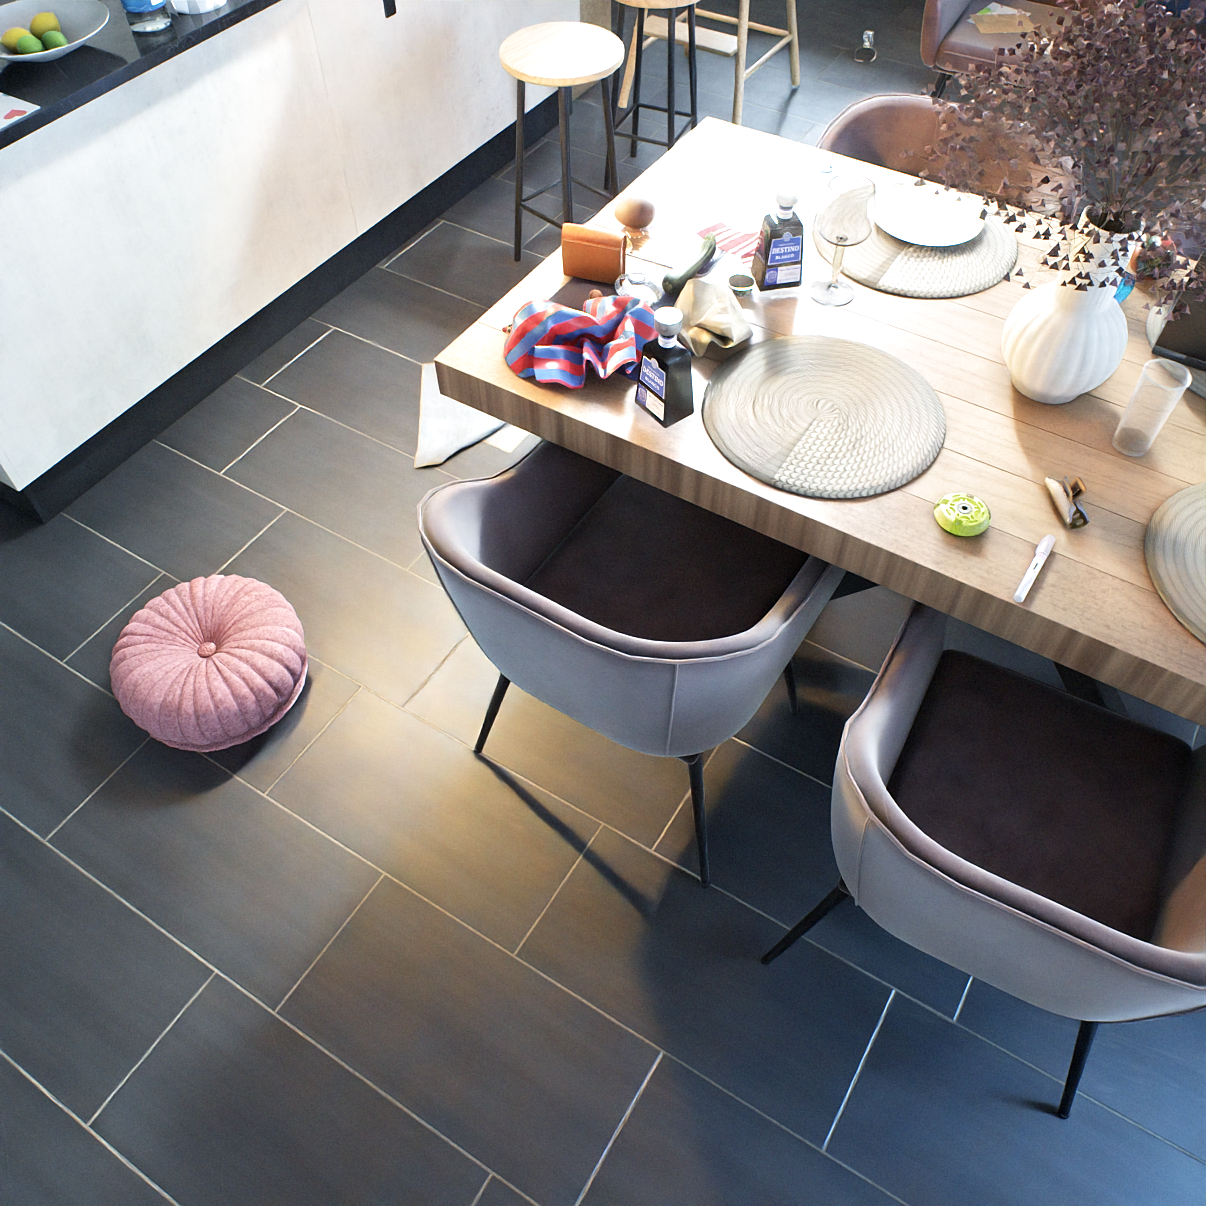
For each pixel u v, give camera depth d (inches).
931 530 56.90
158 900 75.00
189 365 105.57
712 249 71.88
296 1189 63.34
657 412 61.69
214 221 99.07
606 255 69.02
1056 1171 63.56
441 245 126.69
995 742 61.35
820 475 59.43
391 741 83.19
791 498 58.49
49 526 98.14
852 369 65.22
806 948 72.49
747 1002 70.22
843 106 147.94
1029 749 61.03
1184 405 63.18
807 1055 68.05
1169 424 62.12
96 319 92.29
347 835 78.13
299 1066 67.84
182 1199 62.99
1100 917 54.64
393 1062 67.98
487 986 71.04
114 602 92.30
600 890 75.29
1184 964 40.59
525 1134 65.23
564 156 108.63
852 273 71.65
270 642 82.32
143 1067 67.82
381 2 105.47
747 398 63.57
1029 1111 65.73
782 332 67.84
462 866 76.52
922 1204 62.55
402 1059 68.09
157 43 83.48
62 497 98.71
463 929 73.55
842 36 162.27
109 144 86.09
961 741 61.41
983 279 71.15
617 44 105.01
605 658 51.49
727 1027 69.21
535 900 74.85
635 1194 63.07
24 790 80.64
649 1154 64.45
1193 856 54.58
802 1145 64.68
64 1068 67.78
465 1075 67.45
